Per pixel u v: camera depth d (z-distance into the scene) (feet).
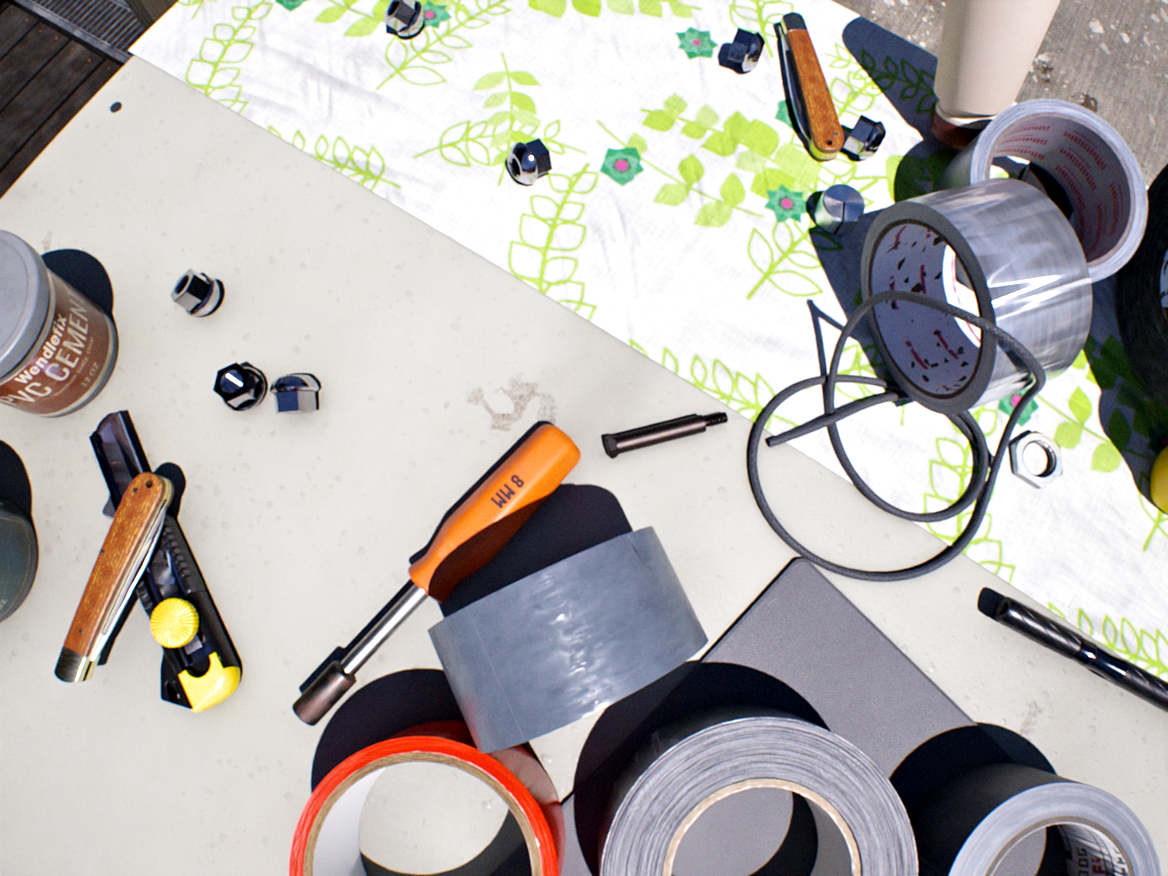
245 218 1.268
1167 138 4.770
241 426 1.163
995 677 1.073
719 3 1.416
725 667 1.065
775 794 1.016
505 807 1.016
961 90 1.179
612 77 1.357
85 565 1.095
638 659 0.768
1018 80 1.141
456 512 1.073
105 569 1.004
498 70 1.358
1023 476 1.142
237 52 1.369
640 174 1.298
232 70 1.357
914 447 1.168
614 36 1.386
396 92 1.342
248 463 1.147
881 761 1.029
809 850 0.994
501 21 1.393
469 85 1.347
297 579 1.099
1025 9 1.020
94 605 0.990
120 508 1.031
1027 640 1.089
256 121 1.322
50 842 0.975
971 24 1.083
